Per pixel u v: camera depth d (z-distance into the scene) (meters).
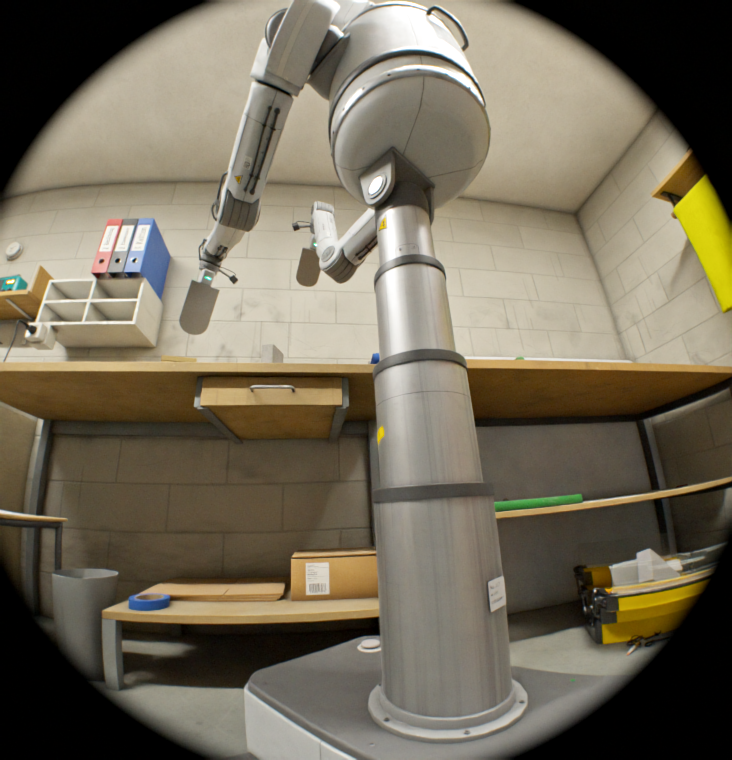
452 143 0.593
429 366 0.461
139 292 1.507
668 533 1.622
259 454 1.569
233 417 1.135
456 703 0.321
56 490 1.391
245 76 1.520
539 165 2.050
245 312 1.804
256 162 0.762
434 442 0.427
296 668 0.501
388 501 0.424
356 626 1.376
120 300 1.482
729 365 1.367
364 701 0.398
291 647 1.179
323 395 1.052
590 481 1.670
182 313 1.110
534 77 1.537
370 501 1.560
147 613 0.823
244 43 1.371
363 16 0.640
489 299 2.032
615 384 1.283
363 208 2.154
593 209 2.240
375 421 1.640
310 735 0.339
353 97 0.556
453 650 0.340
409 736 0.309
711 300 1.454
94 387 1.087
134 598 0.872
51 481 1.399
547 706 0.332
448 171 0.650
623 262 2.018
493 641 0.352
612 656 0.840
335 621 1.374
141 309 1.514
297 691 0.427
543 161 2.020
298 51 0.591
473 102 0.549
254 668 0.995
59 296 1.541
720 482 1.176
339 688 0.435
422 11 0.629
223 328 1.758
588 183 2.160
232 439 1.434
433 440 0.428
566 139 1.865
